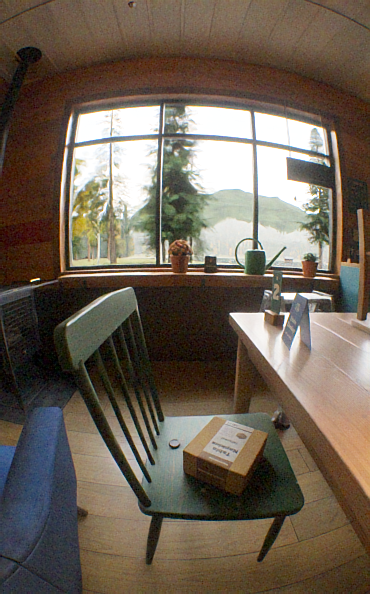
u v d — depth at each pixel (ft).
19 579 0.342
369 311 5.621
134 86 5.071
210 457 1.585
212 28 3.350
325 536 1.784
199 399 5.308
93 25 2.737
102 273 6.430
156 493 1.500
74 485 1.776
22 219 5.949
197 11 2.646
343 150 5.793
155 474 1.698
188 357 7.271
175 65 4.893
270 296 4.627
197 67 4.947
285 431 4.077
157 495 1.481
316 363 1.662
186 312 6.925
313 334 2.330
